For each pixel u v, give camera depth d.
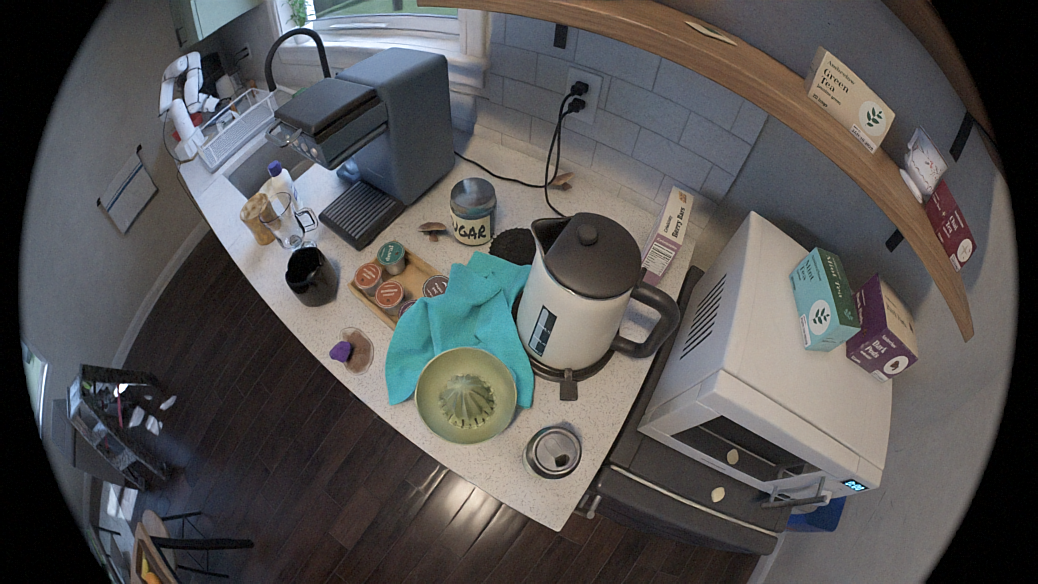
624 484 0.495
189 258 1.664
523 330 0.506
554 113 0.669
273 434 1.208
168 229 1.423
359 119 0.446
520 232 0.677
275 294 0.580
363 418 1.312
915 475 0.329
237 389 1.284
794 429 0.290
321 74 0.940
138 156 0.919
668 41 0.253
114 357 1.044
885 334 0.257
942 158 0.119
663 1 0.369
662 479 0.496
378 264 0.611
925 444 0.351
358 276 0.555
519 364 0.515
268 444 1.178
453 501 1.170
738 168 0.516
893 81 0.170
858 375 0.319
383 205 0.661
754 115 0.422
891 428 0.552
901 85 0.159
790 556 0.774
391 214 0.660
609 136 0.641
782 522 0.419
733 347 0.343
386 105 0.479
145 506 0.682
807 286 0.353
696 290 0.636
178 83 0.860
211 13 0.522
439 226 0.626
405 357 0.532
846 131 0.223
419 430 0.482
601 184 0.749
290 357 1.413
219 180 0.768
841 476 0.268
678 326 0.648
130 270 1.143
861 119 0.201
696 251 0.737
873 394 0.300
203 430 1.123
